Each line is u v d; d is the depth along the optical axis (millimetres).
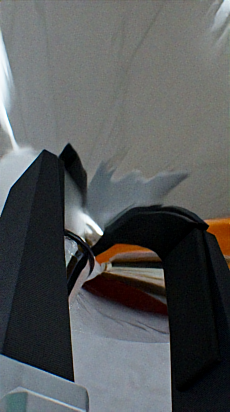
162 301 209
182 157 182
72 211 182
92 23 176
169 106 178
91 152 180
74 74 179
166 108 178
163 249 191
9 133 185
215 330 170
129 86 177
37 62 180
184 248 188
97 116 179
